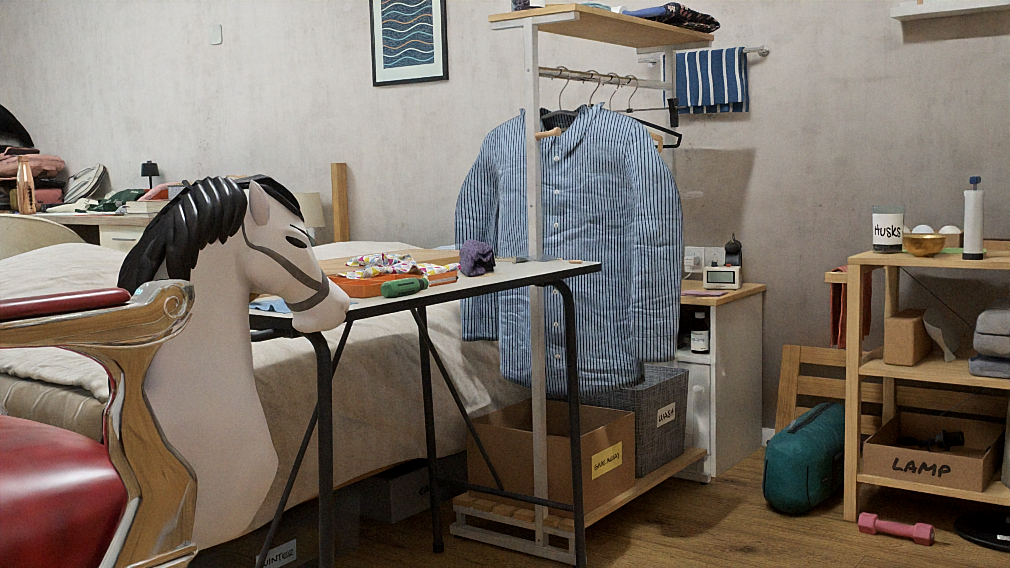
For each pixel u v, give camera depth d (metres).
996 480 2.452
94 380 1.875
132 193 4.815
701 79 3.165
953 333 2.604
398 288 1.594
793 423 2.591
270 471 1.023
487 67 3.740
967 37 2.751
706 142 3.248
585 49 3.479
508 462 2.419
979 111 2.755
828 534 2.464
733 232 3.122
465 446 2.624
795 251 3.112
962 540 2.403
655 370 2.868
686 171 3.302
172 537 0.784
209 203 0.956
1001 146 2.732
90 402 1.840
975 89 2.754
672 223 2.210
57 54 5.469
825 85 2.998
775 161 3.117
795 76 3.049
